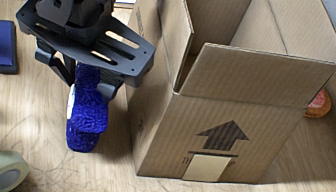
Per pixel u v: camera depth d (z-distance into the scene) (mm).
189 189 794
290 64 657
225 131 738
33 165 746
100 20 643
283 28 803
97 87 674
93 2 615
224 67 650
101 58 658
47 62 688
